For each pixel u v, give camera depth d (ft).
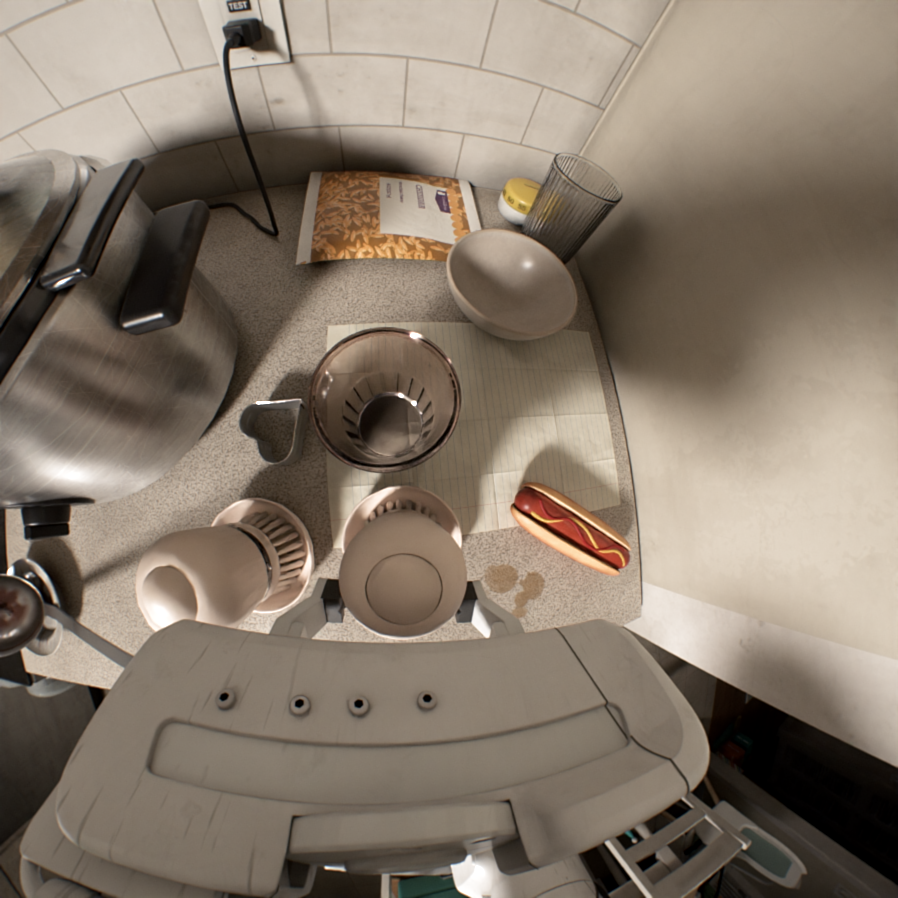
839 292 0.274
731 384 0.561
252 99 0.483
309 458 0.727
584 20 0.356
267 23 0.289
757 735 4.391
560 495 0.759
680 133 0.466
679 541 0.753
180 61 0.290
